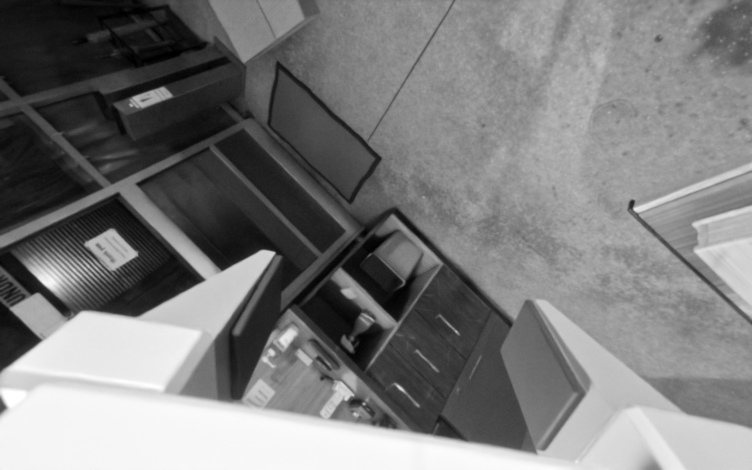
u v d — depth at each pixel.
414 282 2.045
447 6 1.150
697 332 1.317
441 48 1.251
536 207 1.412
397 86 1.473
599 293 1.479
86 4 2.096
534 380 0.070
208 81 1.955
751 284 0.394
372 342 1.726
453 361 1.640
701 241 0.414
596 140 1.118
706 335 1.303
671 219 0.458
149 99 1.754
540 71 1.096
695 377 1.447
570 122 1.133
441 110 1.411
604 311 1.521
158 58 1.985
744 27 0.800
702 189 0.418
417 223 1.963
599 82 1.018
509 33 1.085
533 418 0.068
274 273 0.072
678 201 0.440
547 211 1.391
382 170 1.870
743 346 1.247
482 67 1.201
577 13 0.954
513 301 1.859
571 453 0.059
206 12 1.981
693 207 0.434
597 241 1.335
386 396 1.417
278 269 0.075
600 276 1.423
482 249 1.762
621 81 0.986
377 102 1.597
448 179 1.617
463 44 1.193
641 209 0.473
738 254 0.383
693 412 1.568
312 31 1.577
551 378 0.065
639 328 1.464
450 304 1.779
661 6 0.854
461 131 1.413
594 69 1.007
